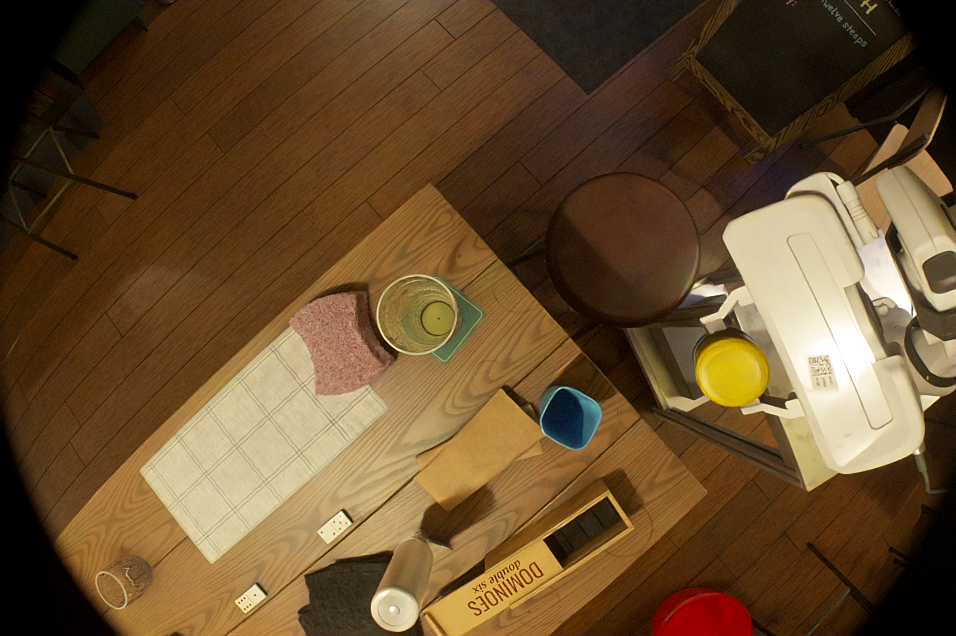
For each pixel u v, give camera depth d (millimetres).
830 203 271
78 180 1390
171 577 577
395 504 587
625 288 853
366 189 1644
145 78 1687
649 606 1522
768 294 297
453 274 612
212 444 592
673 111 1668
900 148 1017
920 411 233
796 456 759
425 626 574
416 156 1655
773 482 1557
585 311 861
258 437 593
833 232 262
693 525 1546
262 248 1627
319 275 1619
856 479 1554
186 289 1615
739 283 1616
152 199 1644
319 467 590
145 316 1607
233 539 582
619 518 566
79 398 1581
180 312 1608
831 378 275
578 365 602
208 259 1624
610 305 852
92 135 1623
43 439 1566
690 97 1673
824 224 265
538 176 1647
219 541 581
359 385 566
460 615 535
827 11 1077
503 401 584
